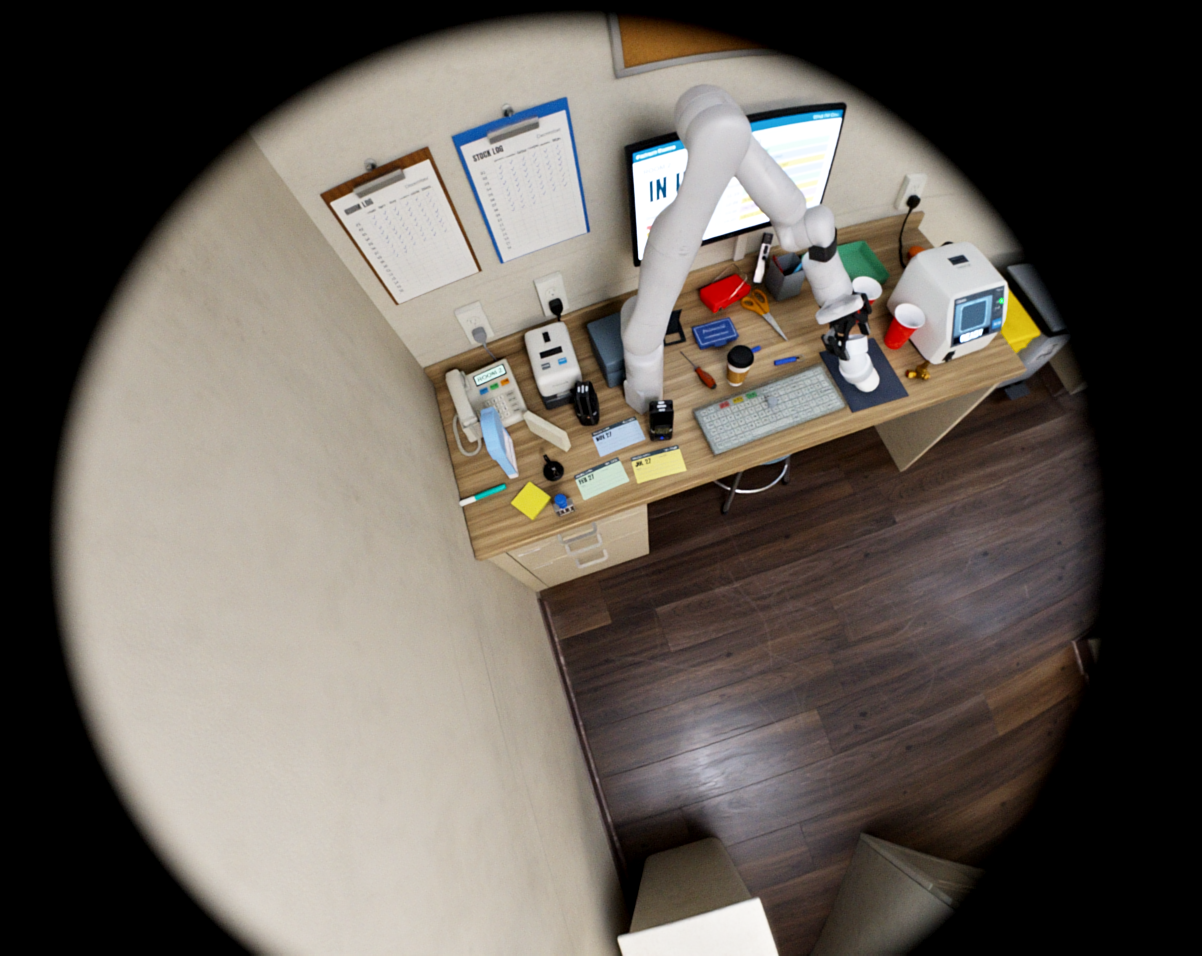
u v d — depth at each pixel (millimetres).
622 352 1174
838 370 1177
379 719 561
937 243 1387
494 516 1214
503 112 751
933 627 1642
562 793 1227
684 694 1724
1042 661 1528
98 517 285
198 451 408
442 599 896
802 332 1228
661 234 713
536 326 1294
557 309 1209
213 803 303
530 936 715
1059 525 1650
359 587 623
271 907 308
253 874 308
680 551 1879
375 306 1071
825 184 984
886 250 1267
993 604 1623
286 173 729
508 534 1193
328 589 553
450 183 862
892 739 1561
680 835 1587
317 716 456
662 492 1160
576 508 1184
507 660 1170
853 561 1760
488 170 848
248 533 446
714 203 648
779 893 1478
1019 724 1485
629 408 1242
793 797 1564
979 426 1822
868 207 1188
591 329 1210
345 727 493
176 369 402
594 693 1775
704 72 764
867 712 1602
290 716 419
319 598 529
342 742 478
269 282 619
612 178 951
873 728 1583
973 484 1761
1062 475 1700
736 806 1586
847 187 1108
